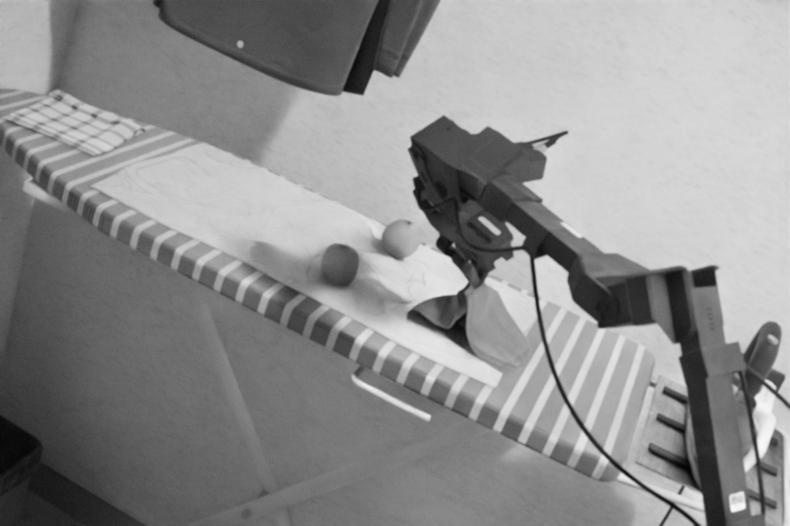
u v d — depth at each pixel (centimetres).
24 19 156.8
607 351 137.8
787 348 146.0
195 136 168.2
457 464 168.7
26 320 190.8
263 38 144.1
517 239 155.2
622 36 142.2
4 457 177.5
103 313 184.0
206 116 166.6
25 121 138.7
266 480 151.6
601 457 112.2
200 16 146.1
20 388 196.0
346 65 140.9
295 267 128.4
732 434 83.1
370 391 118.7
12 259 184.0
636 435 157.3
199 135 167.9
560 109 147.9
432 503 172.2
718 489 80.9
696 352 82.8
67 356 189.7
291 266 128.3
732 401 84.1
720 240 145.3
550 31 145.3
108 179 132.4
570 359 131.8
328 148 161.2
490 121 151.7
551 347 133.1
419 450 134.6
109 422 190.5
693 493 156.7
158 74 167.4
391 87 155.2
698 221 145.6
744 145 140.7
